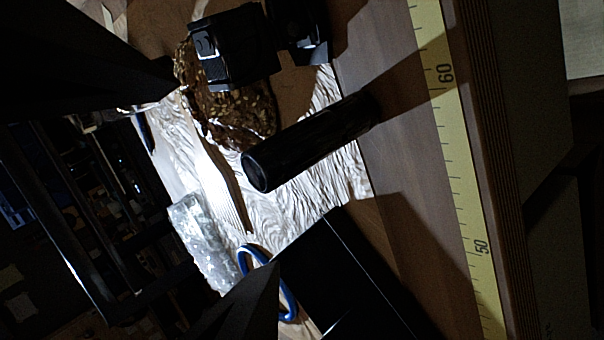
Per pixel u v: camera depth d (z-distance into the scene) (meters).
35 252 2.336
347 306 0.337
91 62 0.082
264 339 0.088
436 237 0.244
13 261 2.273
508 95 0.224
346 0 0.209
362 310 0.321
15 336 2.306
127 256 1.621
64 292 2.447
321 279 0.349
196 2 0.320
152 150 0.623
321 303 0.375
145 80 0.101
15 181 0.970
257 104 0.298
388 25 0.197
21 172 0.977
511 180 0.209
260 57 0.204
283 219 0.393
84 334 2.446
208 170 0.463
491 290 0.231
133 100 0.109
